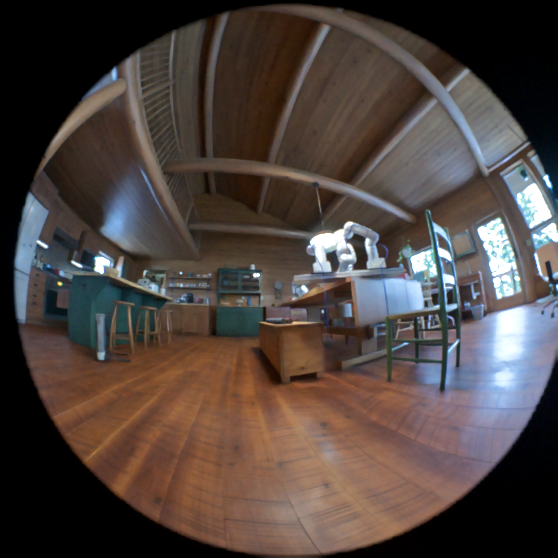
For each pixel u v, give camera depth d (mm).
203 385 870
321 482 192
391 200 3498
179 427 374
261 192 4654
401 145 2074
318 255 1165
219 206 5401
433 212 2975
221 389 853
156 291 2389
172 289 4220
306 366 1080
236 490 149
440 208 2738
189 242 3581
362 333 1355
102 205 1399
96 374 416
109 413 215
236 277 4791
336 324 6839
